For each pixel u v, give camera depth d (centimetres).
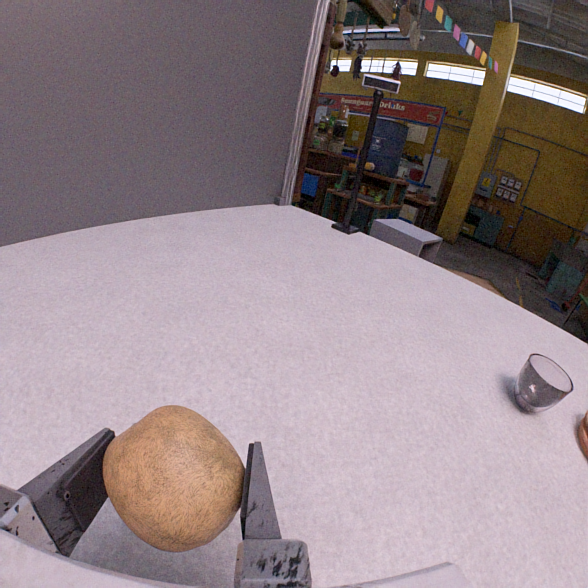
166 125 48.3
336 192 201.3
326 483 16.1
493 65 307.0
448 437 20.4
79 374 19.2
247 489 6.4
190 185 59.9
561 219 430.0
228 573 10.2
